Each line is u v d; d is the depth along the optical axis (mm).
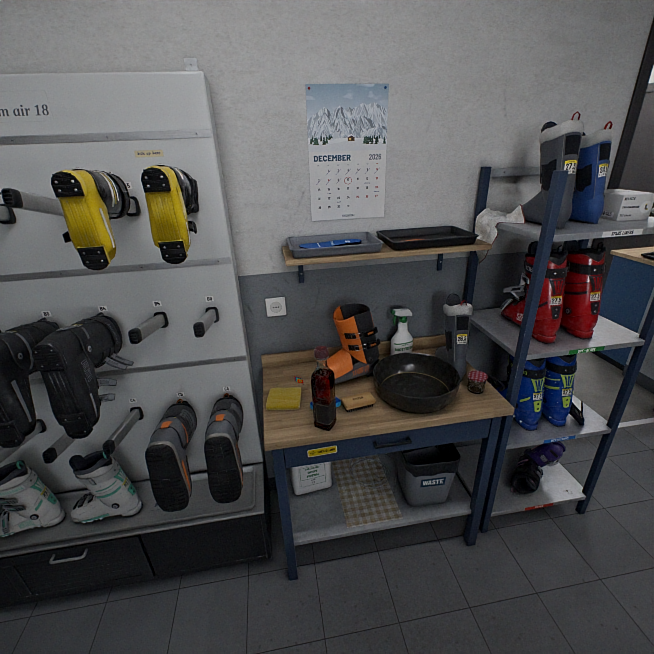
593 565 1644
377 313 1712
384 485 1808
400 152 1431
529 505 1782
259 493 1628
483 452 1508
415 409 1330
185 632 1474
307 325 1679
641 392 2750
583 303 1423
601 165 1253
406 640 1421
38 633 1491
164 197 876
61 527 1510
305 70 1269
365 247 1334
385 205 1508
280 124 1325
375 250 1347
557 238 1189
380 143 1404
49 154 1130
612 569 1626
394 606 1528
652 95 3572
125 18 1137
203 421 1633
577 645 1386
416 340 1770
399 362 1600
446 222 1580
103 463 1417
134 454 1648
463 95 1382
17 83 1048
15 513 1447
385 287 1662
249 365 1604
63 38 1133
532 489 1798
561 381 1594
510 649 1383
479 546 1743
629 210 1330
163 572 1611
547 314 1404
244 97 1273
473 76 1360
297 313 1646
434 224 1575
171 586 1635
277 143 1349
